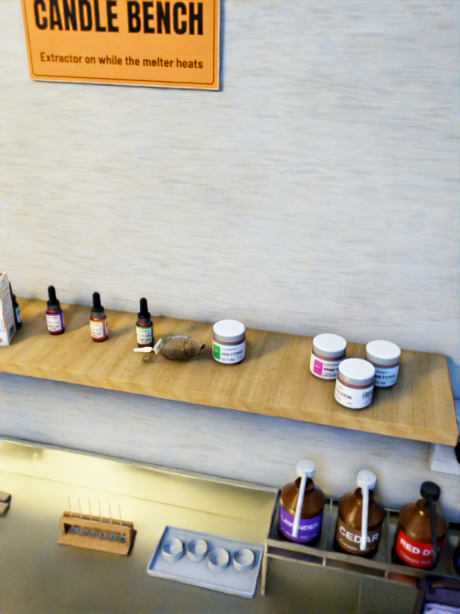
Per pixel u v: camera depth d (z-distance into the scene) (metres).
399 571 0.946
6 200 1.018
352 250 0.909
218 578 1.072
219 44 0.817
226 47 0.823
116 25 0.838
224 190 0.916
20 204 1.015
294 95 0.829
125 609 1.019
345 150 0.846
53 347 0.944
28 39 0.877
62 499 1.238
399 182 0.848
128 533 1.112
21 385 1.205
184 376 0.878
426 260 0.889
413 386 0.866
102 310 0.940
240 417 1.106
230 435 1.131
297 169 0.874
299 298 0.967
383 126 0.819
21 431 1.265
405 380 0.879
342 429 1.063
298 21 0.787
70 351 0.934
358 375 0.791
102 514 1.204
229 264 0.970
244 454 1.144
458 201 0.840
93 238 1.010
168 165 0.920
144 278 1.021
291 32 0.795
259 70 0.826
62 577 1.072
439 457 0.975
